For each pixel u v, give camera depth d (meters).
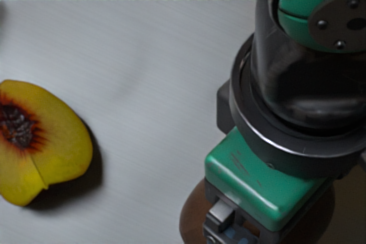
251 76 0.240
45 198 0.372
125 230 0.373
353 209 0.385
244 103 0.231
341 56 0.195
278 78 0.202
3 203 0.370
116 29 0.391
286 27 0.178
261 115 0.233
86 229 0.371
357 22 0.172
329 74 0.202
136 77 0.388
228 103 0.266
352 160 0.230
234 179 0.244
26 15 0.388
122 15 0.393
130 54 0.390
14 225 0.369
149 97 0.386
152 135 0.383
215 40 0.395
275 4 0.174
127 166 0.379
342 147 0.224
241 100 0.232
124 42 0.390
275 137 0.225
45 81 0.383
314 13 0.168
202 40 0.394
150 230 0.374
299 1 0.167
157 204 0.377
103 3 0.393
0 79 0.381
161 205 0.377
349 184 0.387
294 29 0.177
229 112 0.270
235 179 0.244
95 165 0.378
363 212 0.385
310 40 0.180
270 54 0.202
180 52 0.392
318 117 0.214
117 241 0.372
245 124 0.229
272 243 0.260
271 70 0.201
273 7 0.175
